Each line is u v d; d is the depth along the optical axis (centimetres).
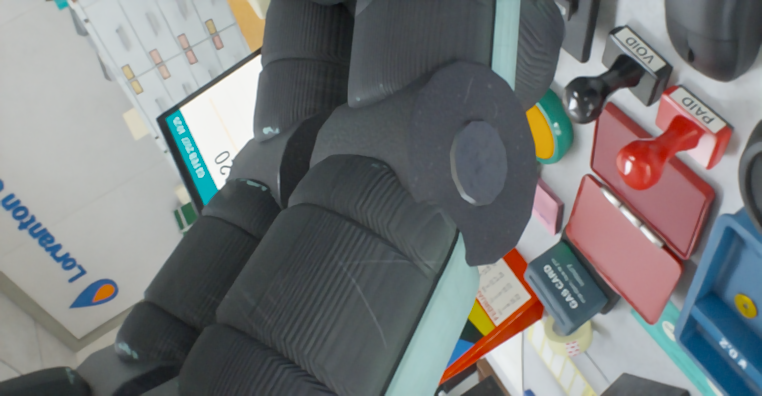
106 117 356.0
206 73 325.9
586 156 55.0
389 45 6.8
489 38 7.0
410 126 6.1
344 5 9.4
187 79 321.9
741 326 44.1
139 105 316.0
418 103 6.2
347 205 6.0
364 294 5.6
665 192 45.3
